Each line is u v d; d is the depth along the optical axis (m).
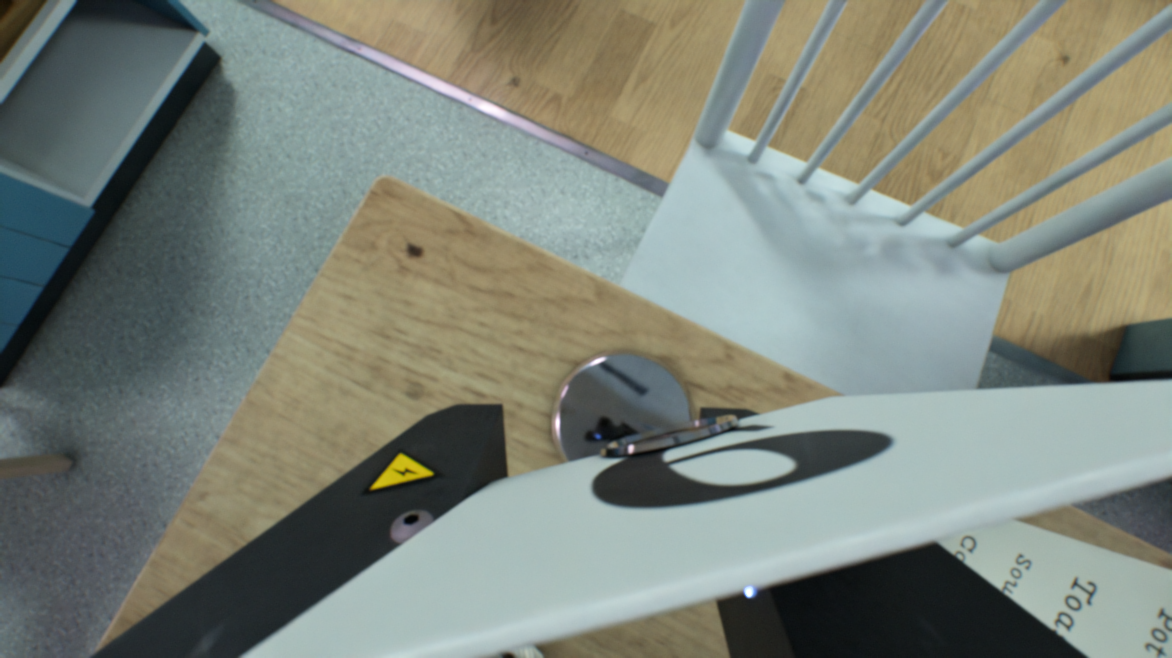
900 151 0.459
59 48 0.977
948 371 0.516
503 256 0.243
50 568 0.925
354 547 0.064
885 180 1.031
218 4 1.112
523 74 1.076
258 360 0.984
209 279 1.011
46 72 0.969
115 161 0.946
